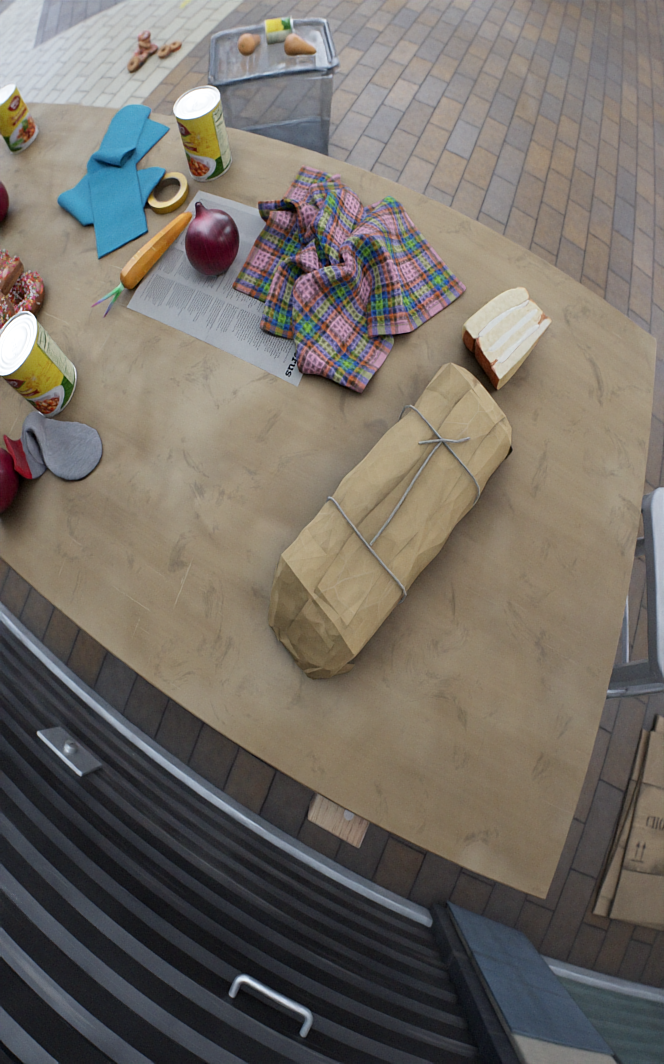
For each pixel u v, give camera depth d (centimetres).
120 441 50.4
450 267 55.8
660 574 57.2
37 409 49.4
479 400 43.6
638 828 105.4
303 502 49.0
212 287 54.7
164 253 56.1
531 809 42.7
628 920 101.0
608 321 55.1
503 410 51.6
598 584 47.6
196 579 47.3
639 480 50.3
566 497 49.6
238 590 47.1
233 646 45.9
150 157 60.7
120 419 50.9
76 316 54.2
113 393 51.7
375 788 43.3
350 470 49.8
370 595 39.9
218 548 47.9
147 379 52.0
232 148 60.6
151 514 48.6
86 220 56.8
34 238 57.7
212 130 52.1
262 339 53.1
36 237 57.7
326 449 50.3
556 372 53.0
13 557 47.4
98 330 53.6
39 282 53.3
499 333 48.2
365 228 50.9
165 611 46.5
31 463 49.0
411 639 46.3
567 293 55.7
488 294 55.1
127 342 53.1
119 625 46.1
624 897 101.2
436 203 58.3
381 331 51.7
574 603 47.1
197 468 49.7
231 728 44.3
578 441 51.1
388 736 44.3
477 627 46.6
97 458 49.3
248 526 48.5
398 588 40.8
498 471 50.1
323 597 39.5
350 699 45.0
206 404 51.3
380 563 40.3
